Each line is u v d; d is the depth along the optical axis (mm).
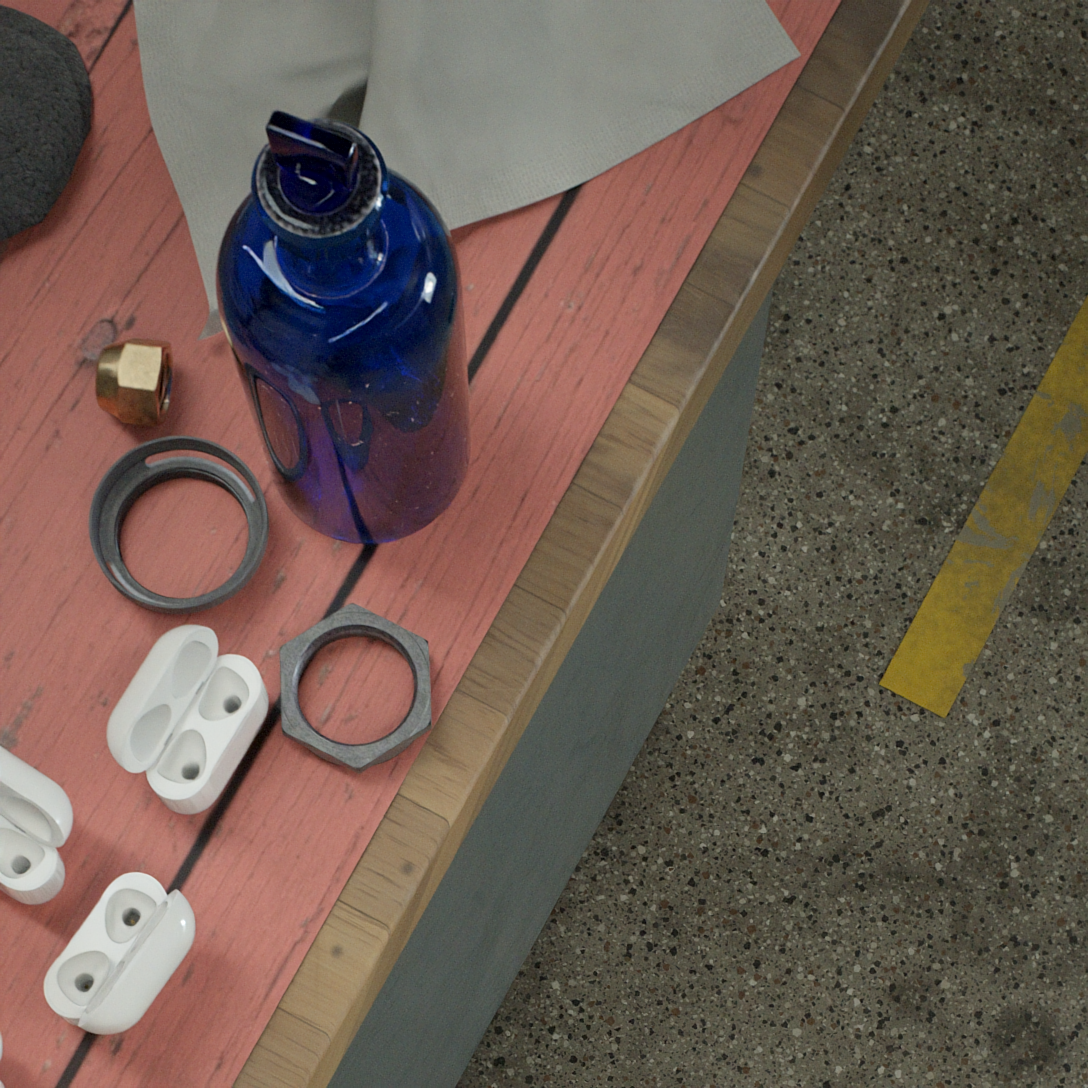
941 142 1970
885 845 1887
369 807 970
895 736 1900
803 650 1911
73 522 989
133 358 969
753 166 1008
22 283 1004
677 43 1014
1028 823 1889
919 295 1952
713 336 998
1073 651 1908
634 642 1513
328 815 970
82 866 968
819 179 1026
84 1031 958
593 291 1000
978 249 1957
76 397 996
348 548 986
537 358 996
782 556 1922
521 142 1002
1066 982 1870
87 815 971
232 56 1015
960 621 1912
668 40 1014
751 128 1010
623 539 1014
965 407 1938
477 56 984
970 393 1939
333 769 972
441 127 979
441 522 987
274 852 968
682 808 1894
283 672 964
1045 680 1905
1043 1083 1859
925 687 1904
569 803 1595
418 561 984
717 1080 1863
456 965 1486
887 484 1929
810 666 1909
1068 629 1911
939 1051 1864
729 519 1638
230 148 988
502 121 997
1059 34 1982
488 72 989
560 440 991
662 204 1005
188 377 997
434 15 967
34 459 993
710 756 1899
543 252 1003
